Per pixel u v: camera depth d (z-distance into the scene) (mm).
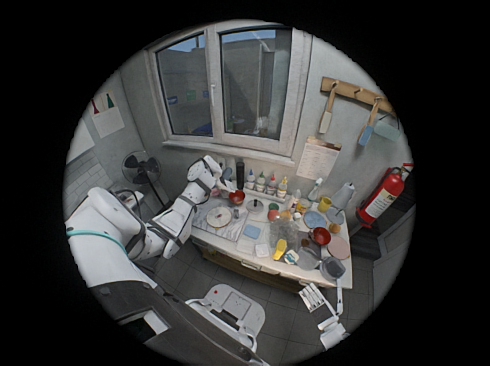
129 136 1124
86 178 803
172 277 1277
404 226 1005
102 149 889
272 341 823
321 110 536
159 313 55
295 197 752
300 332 854
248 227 781
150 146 1289
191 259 1453
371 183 637
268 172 944
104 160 942
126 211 181
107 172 1006
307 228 776
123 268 75
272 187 892
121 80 765
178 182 1548
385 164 522
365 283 1074
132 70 675
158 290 80
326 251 653
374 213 594
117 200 189
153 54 594
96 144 815
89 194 120
